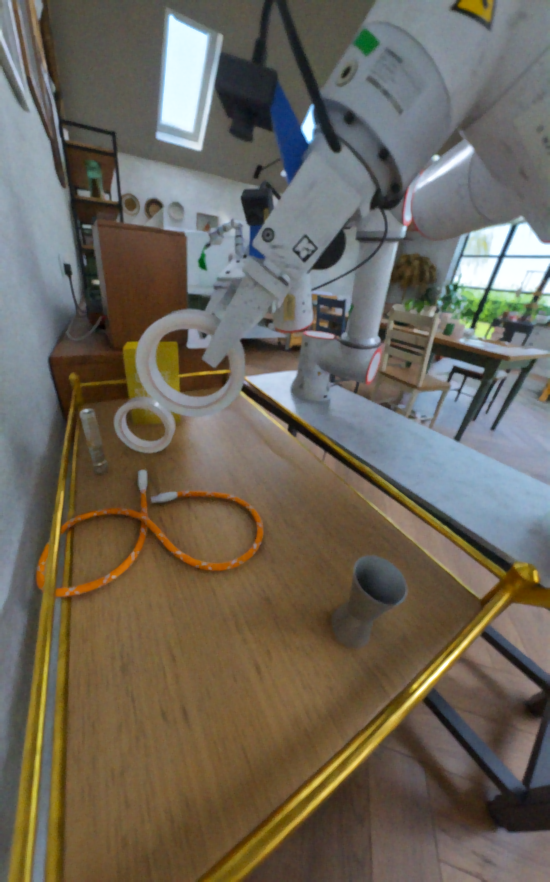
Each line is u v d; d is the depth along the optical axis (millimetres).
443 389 1900
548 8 101
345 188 141
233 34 2794
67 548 297
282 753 172
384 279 656
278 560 309
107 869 127
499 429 2361
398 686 208
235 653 223
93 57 2680
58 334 794
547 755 517
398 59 114
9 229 452
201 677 206
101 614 240
